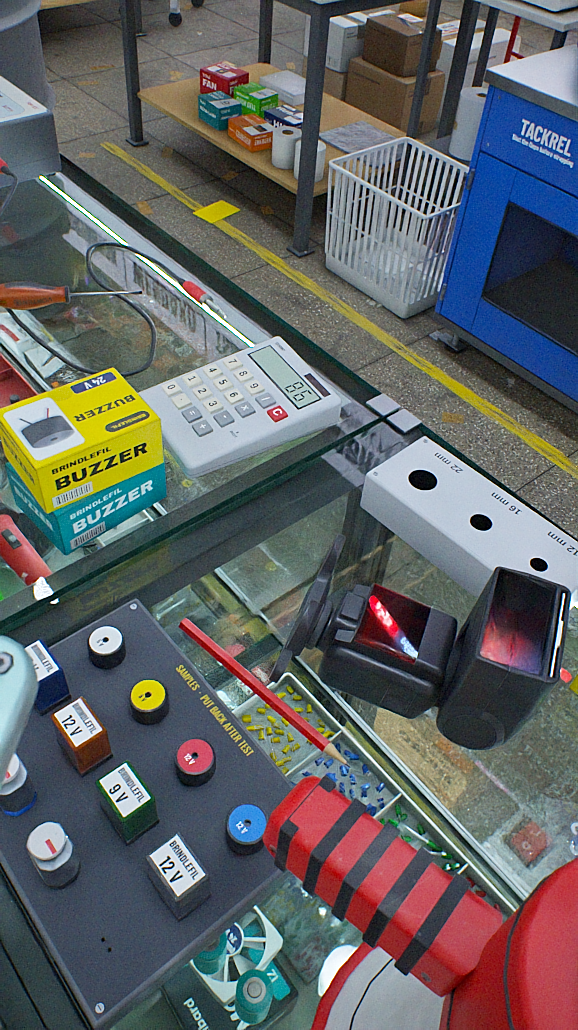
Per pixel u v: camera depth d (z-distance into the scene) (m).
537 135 1.810
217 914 0.403
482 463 2.058
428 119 3.422
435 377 2.292
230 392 0.683
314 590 0.502
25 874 0.411
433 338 2.421
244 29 4.270
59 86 3.599
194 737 0.450
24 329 0.764
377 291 2.514
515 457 2.080
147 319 0.784
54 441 0.536
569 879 0.229
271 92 2.958
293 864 0.315
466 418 2.176
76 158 3.118
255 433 0.655
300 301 2.522
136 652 0.504
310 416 0.669
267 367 0.706
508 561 0.551
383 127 2.993
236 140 2.834
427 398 2.226
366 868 0.288
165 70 3.803
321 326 2.435
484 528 0.588
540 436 2.142
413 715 0.498
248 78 3.071
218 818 0.436
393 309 2.494
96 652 0.484
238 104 2.867
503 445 2.109
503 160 1.909
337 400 0.677
